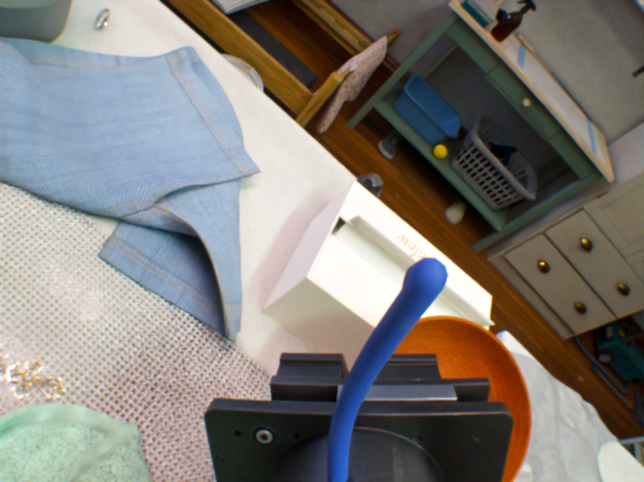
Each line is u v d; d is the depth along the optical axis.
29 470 0.190
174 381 0.275
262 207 0.390
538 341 2.393
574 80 2.092
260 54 1.690
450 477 0.136
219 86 0.405
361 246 0.348
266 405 0.137
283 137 0.452
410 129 2.232
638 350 2.733
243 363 0.309
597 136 2.025
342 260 0.315
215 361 0.289
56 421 0.210
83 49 0.358
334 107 1.860
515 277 2.471
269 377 0.310
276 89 1.762
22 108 0.266
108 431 0.223
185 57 0.392
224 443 0.140
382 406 0.135
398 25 2.323
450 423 0.130
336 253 0.315
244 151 0.385
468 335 0.271
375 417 0.131
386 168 2.327
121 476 0.194
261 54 1.688
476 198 2.283
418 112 2.165
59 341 0.244
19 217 0.264
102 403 0.240
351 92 2.192
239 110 0.434
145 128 0.351
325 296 0.296
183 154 0.355
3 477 0.185
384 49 1.989
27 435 0.203
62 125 0.300
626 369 2.685
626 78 1.972
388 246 0.340
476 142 2.086
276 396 0.151
